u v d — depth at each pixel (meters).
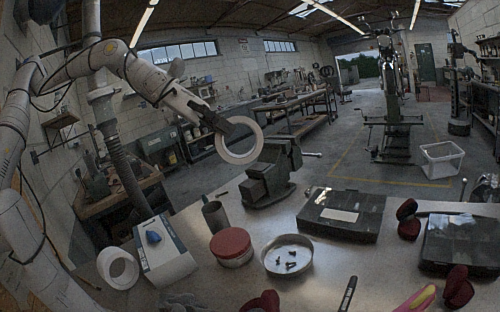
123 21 2.744
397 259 0.241
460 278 0.089
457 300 0.078
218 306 0.262
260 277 0.322
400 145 2.294
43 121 0.612
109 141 0.667
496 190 0.367
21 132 0.165
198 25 4.245
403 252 0.248
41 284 0.086
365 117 1.975
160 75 0.363
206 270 0.362
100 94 0.605
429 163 1.395
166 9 3.147
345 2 5.322
